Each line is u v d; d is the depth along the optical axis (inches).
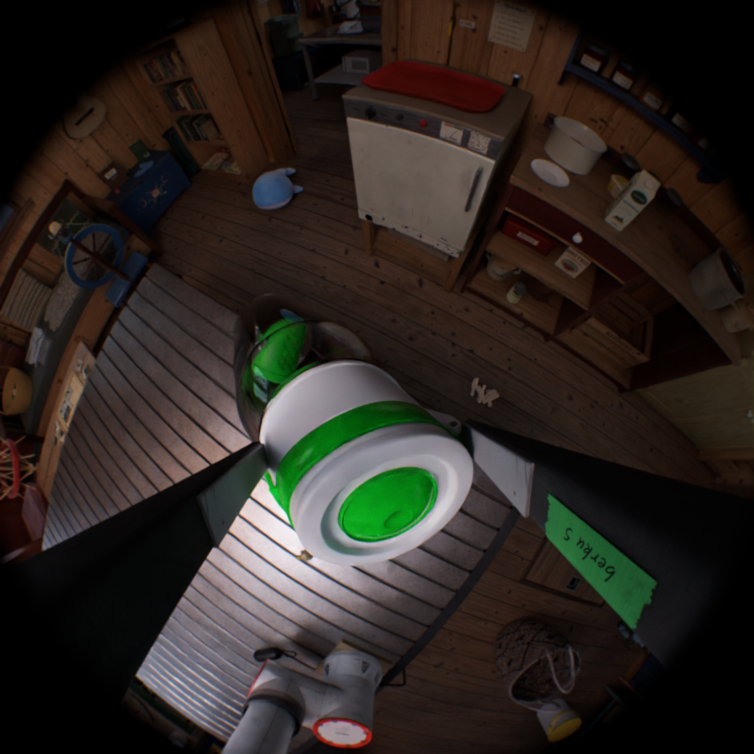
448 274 54.56
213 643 20.54
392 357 58.67
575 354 56.50
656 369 43.21
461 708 41.04
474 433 3.39
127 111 42.38
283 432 3.47
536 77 23.25
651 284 43.14
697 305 23.58
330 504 2.97
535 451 2.29
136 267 53.42
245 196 70.08
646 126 18.96
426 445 2.93
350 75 72.15
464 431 3.76
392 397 3.51
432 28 22.09
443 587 21.60
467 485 3.59
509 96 23.92
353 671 17.35
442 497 3.69
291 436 3.30
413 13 20.18
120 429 25.53
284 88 83.88
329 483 2.67
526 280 56.80
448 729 39.20
